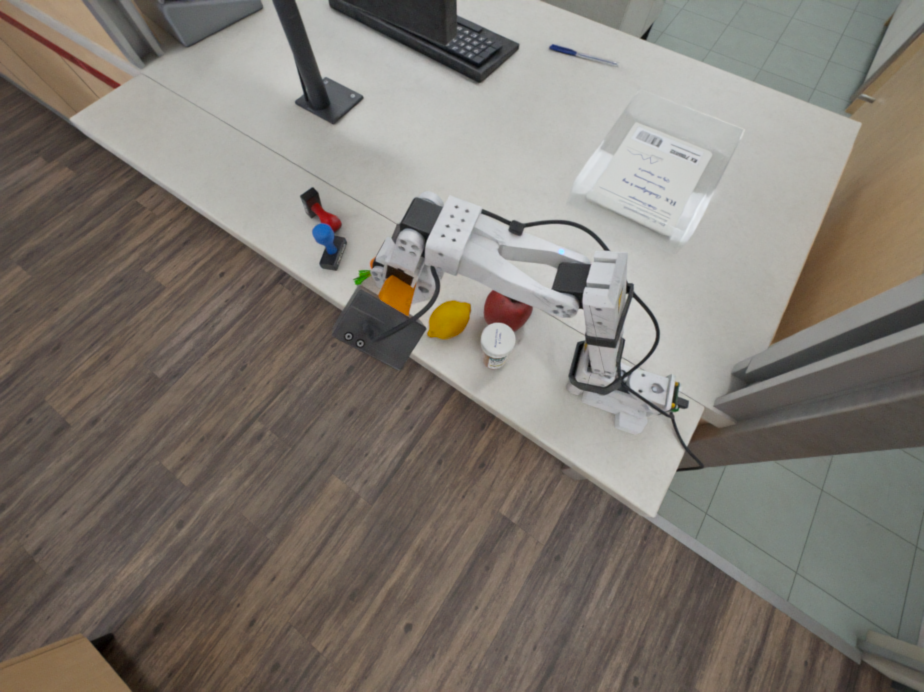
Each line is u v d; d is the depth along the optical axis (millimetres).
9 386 1451
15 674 880
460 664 1119
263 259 1670
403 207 621
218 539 1247
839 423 355
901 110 739
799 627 1150
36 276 1640
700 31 2291
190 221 1752
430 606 1174
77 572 1213
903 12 2035
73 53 976
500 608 1171
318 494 1299
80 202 1797
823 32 2283
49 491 1306
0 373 1471
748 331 533
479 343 528
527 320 541
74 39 839
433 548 1235
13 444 1367
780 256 581
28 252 1688
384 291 317
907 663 1003
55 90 1512
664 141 662
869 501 1285
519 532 1252
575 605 1174
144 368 1477
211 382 1454
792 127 689
